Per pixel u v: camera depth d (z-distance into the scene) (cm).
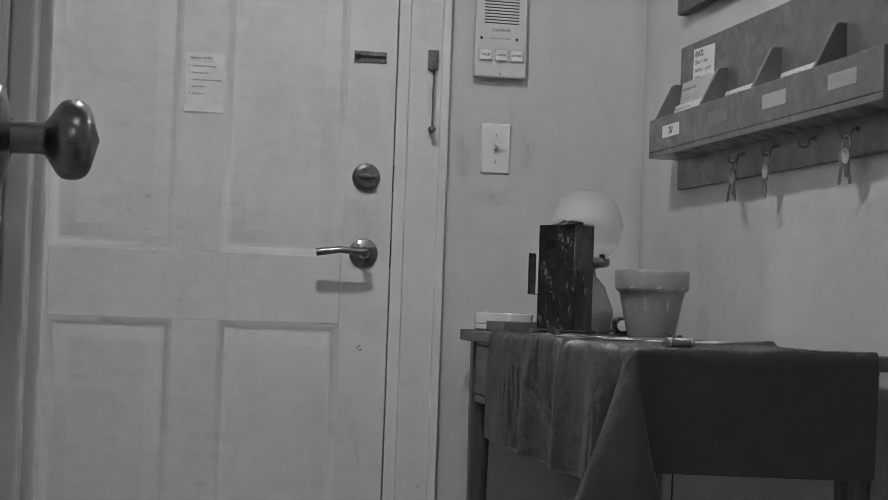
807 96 253.5
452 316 350.6
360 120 347.5
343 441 345.2
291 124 344.8
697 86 321.6
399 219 348.7
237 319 341.2
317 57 346.3
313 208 345.4
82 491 334.4
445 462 349.6
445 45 349.2
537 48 355.8
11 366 102.4
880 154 244.4
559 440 256.1
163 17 340.1
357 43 347.7
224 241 341.6
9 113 94.5
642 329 291.6
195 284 339.6
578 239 296.2
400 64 349.5
